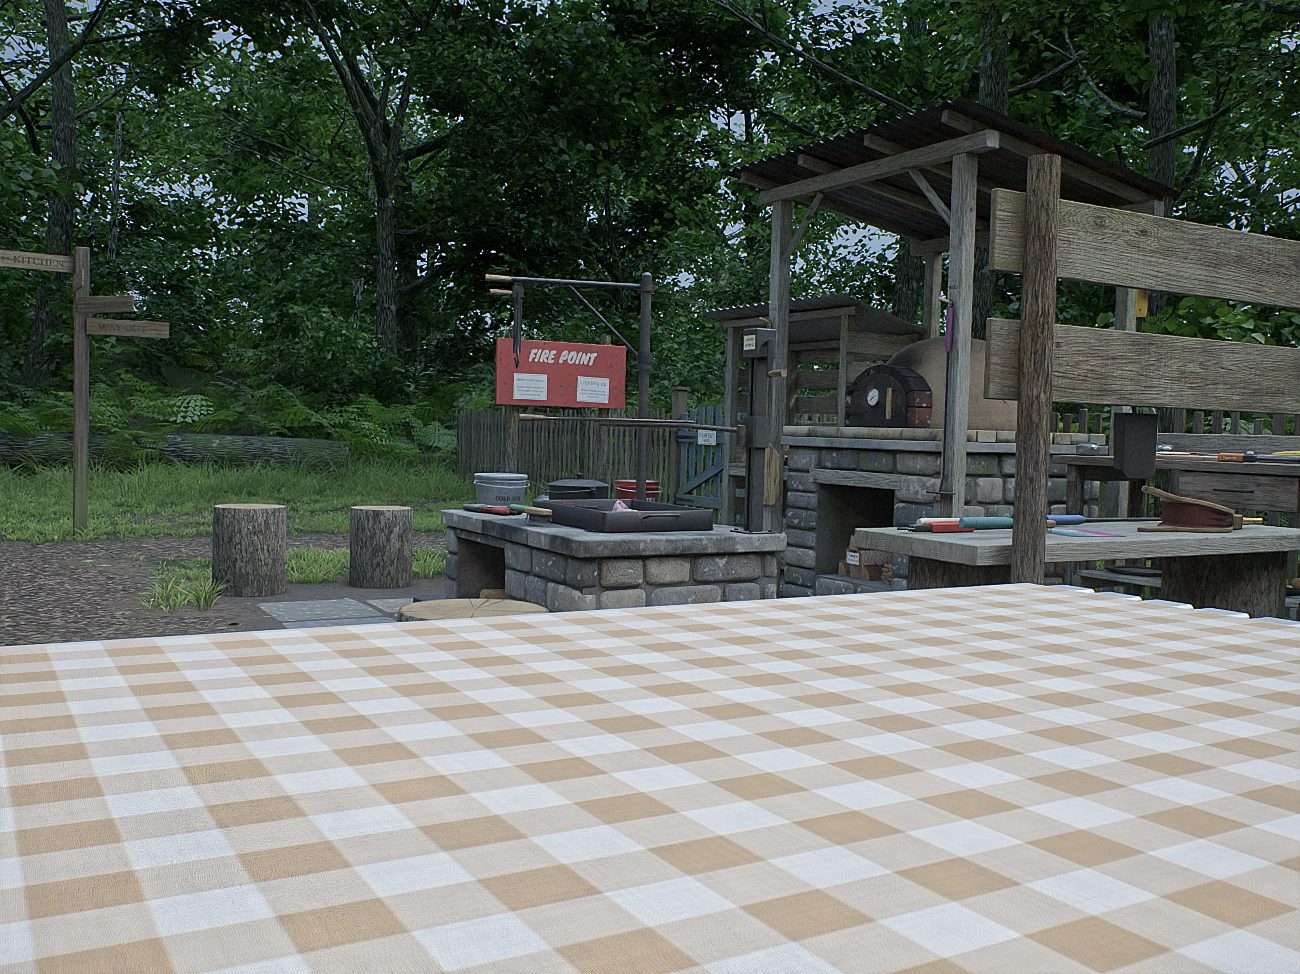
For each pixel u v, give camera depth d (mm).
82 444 8117
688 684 376
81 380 8092
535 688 364
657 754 294
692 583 4095
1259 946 190
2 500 10968
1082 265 2601
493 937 187
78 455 8109
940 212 5094
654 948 184
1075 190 5552
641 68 19390
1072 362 2602
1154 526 3039
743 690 369
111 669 373
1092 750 309
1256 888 215
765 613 527
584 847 228
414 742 299
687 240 13786
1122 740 320
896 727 328
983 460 5286
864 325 6844
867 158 5574
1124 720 343
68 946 179
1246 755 308
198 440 14443
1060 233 2561
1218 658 446
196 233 30148
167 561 6978
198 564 6787
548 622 487
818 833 239
